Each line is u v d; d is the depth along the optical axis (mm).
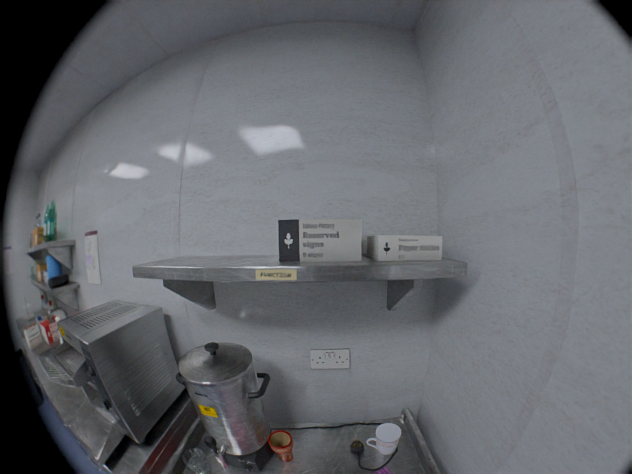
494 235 442
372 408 791
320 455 534
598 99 103
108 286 618
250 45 595
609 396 95
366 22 619
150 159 603
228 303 696
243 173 662
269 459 480
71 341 209
